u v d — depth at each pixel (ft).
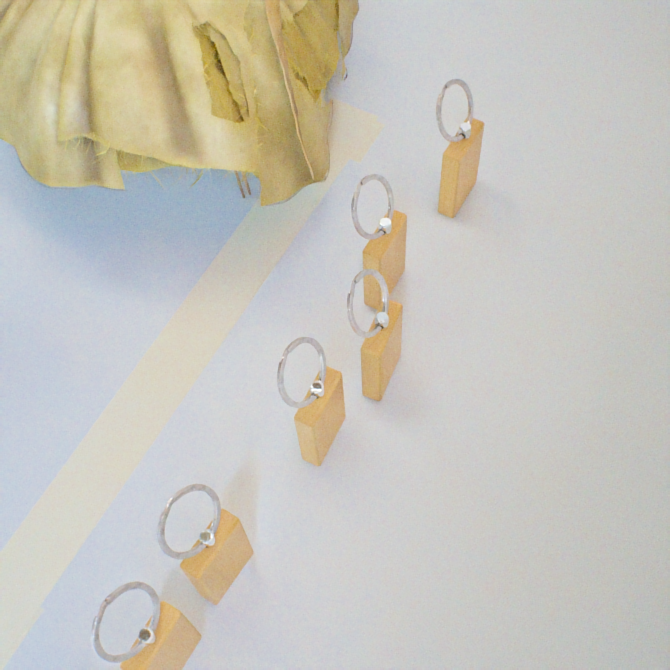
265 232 1.665
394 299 1.590
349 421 1.486
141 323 1.587
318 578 1.370
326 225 1.668
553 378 1.508
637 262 1.606
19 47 1.451
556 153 1.724
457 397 1.499
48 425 1.504
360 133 1.764
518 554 1.375
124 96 1.370
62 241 1.674
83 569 1.390
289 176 1.517
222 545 1.235
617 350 1.527
